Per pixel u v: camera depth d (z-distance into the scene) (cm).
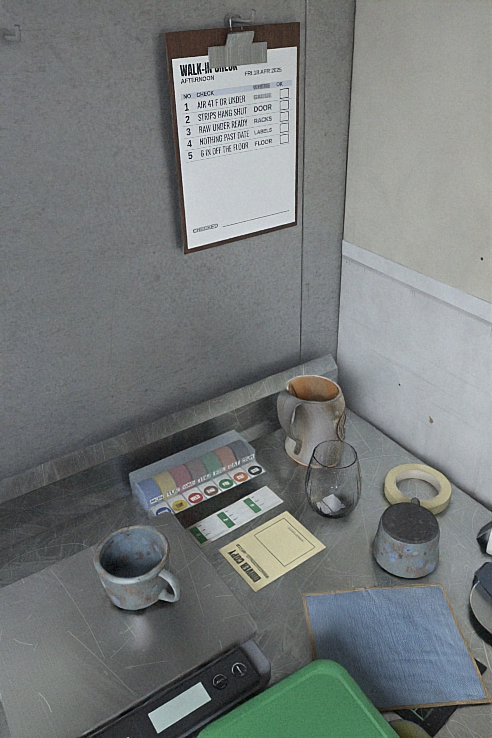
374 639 84.0
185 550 91.7
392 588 91.0
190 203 96.5
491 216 90.5
